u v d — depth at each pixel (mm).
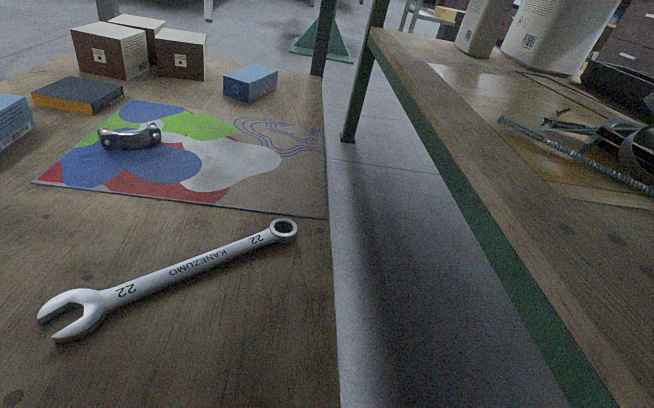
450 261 754
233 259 387
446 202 950
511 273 261
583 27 752
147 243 383
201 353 296
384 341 564
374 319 595
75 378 263
